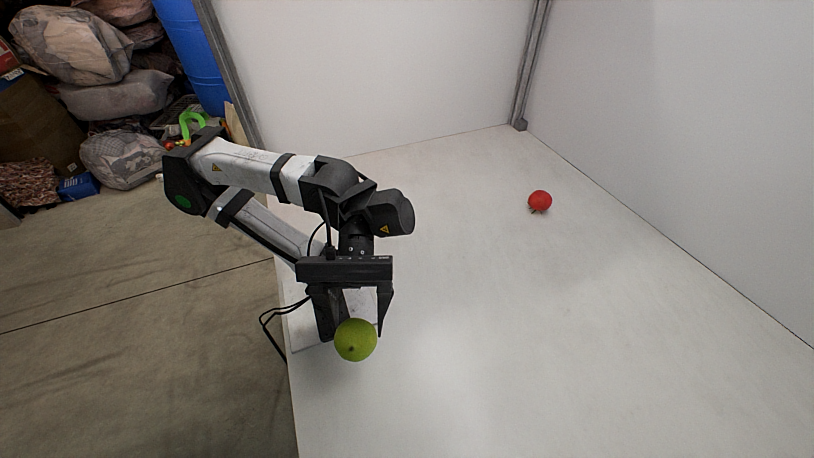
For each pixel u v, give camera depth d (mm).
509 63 1150
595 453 534
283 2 806
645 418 570
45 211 2028
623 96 884
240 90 864
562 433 555
